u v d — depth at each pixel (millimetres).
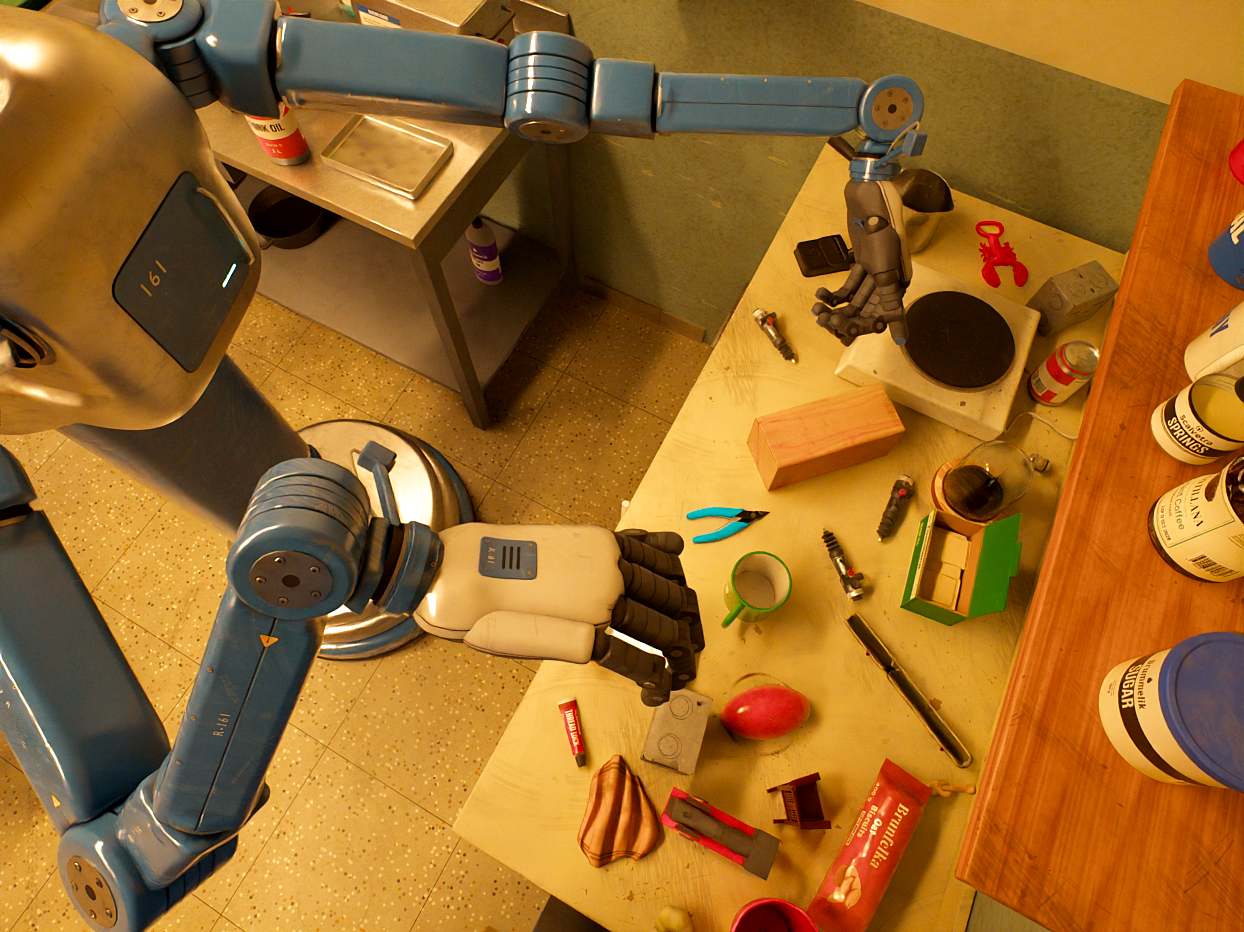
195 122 836
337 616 1661
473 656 1895
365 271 2190
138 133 754
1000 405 1136
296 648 485
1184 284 718
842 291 1055
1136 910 495
